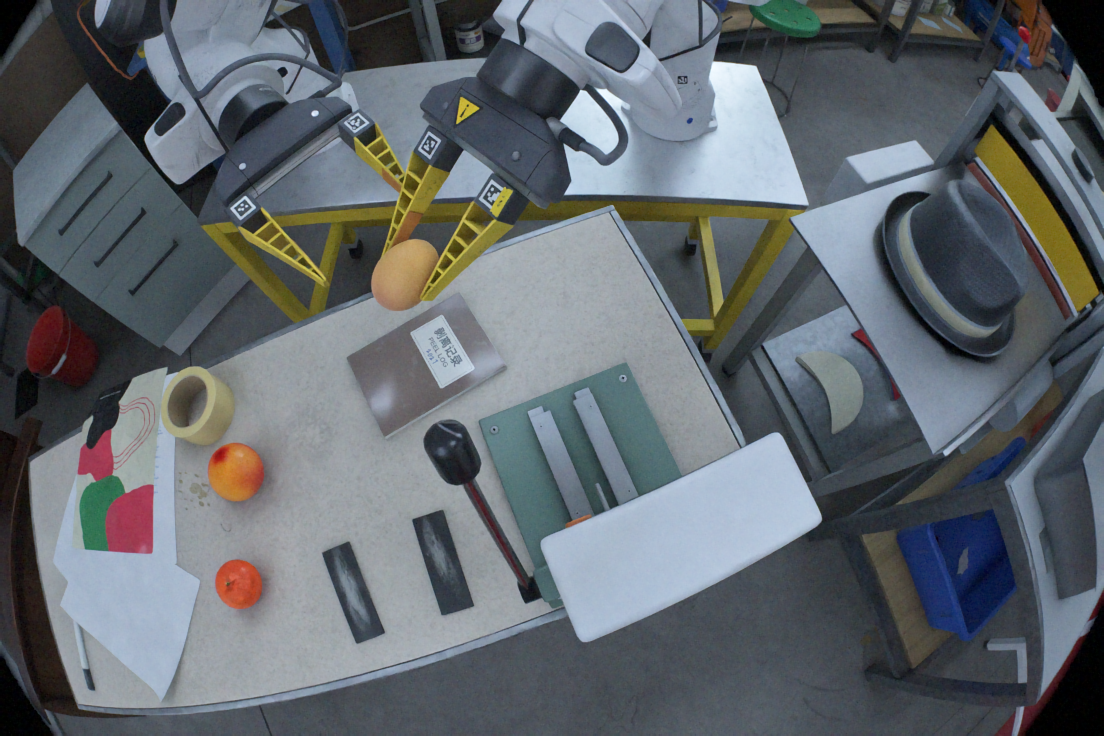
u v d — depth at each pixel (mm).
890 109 1898
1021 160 527
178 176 346
